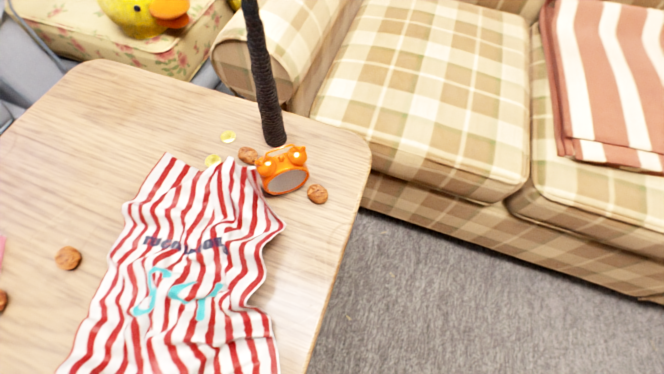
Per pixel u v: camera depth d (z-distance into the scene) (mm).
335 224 333
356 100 621
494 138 582
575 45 676
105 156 369
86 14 749
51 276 299
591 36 694
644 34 692
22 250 310
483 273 871
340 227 332
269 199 346
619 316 820
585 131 563
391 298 832
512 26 767
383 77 647
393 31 724
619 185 546
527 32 779
